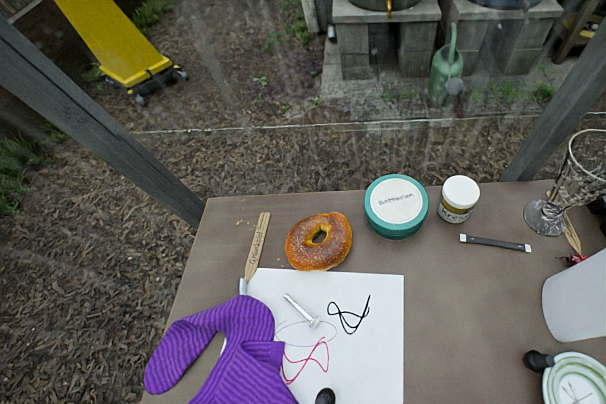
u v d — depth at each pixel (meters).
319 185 1.454
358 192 0.497
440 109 1.792
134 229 1.309
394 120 1.733
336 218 0.442
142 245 1.268
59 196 1.408
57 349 1.037
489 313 0.386
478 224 0.463
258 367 0.331
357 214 0.472
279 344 0.359
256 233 0.449
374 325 0.377
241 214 0.470
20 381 0.982
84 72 1.875
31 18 1.590
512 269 0.421
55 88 0.323
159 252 1.248
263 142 1.621
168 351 0.353
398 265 0.423
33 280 1.177
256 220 0.464
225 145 1.612
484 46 2.215
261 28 2.350
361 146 1.614
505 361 0.355
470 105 1.818
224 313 0.352
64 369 1.001
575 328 0.326
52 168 1.505
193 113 1.756
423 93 1.876
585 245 0.444
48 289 1.157
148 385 0.335
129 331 1.074
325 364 0.351
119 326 1.080
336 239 0.418
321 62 2.081
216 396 0.320
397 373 0.347
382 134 1.667
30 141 1.555
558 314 0.352
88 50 1.911
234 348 0.357
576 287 0.325
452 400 0.332
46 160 1.539
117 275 1.193
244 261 0.425
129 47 1.655
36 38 1.610
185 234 1.296
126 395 0.962
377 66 2.057
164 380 0.337
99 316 1.102
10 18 1.526
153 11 2.404
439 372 0.348
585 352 0.361
